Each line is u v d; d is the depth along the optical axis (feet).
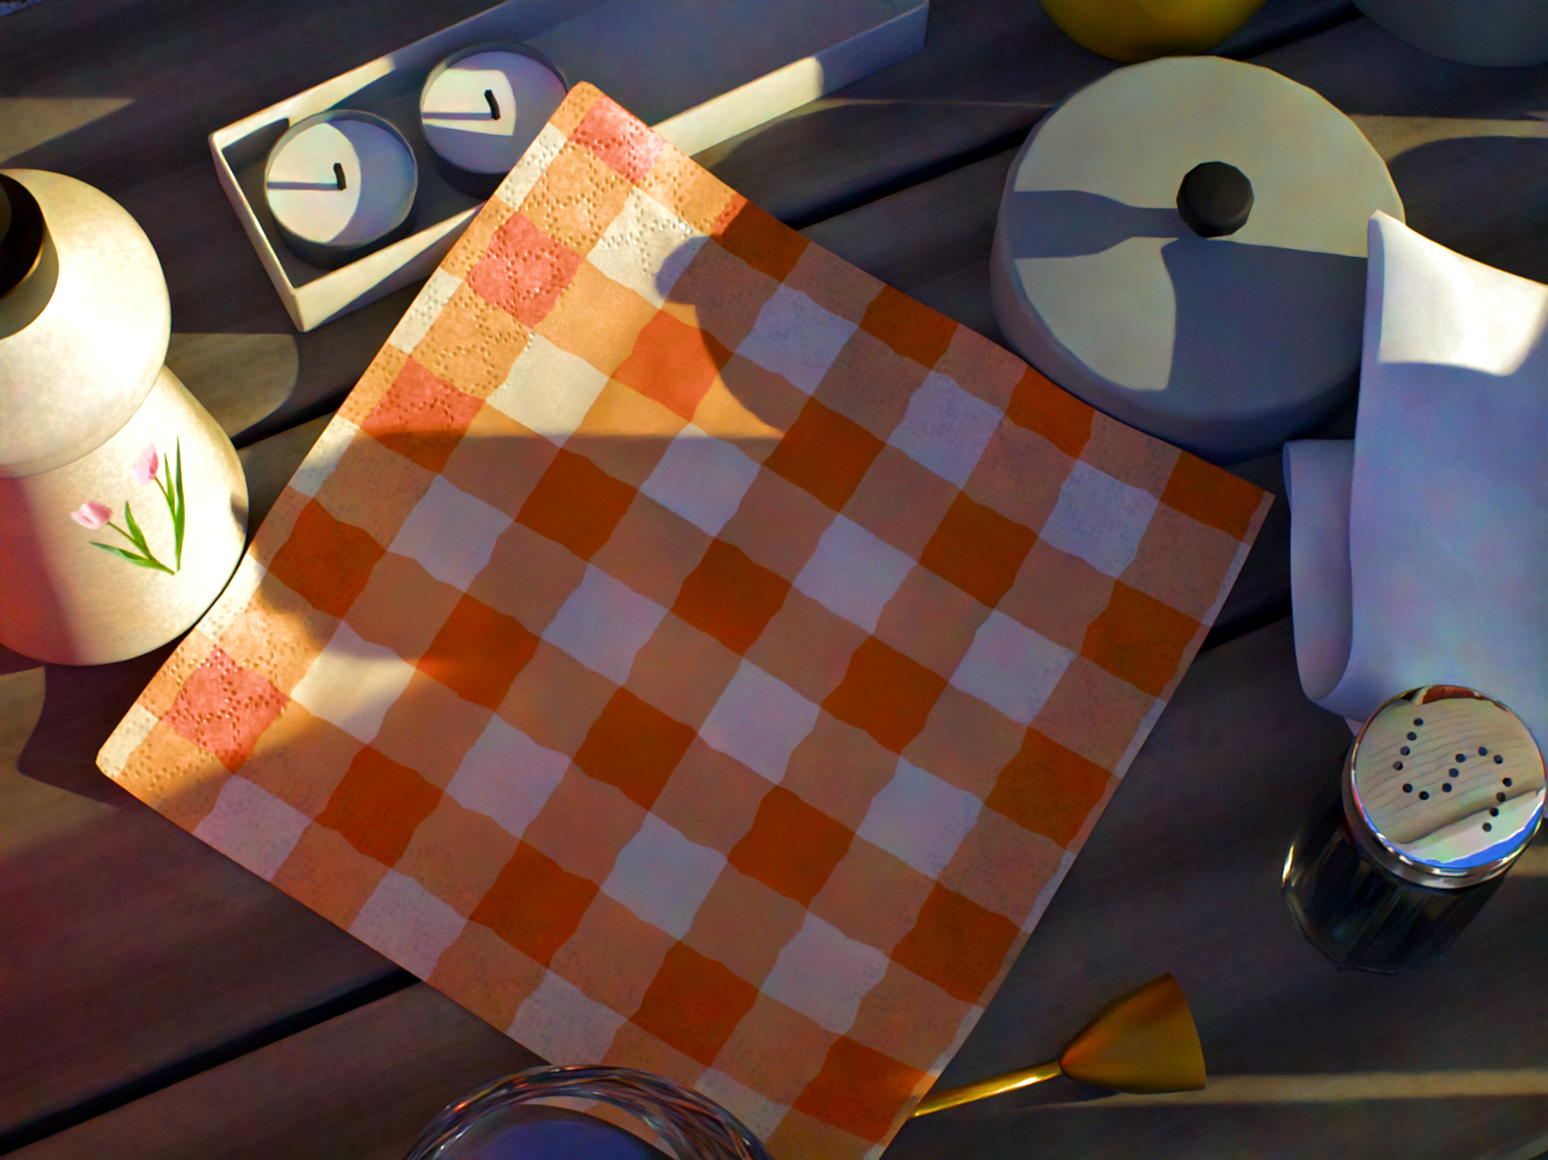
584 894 2.411
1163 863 2.431
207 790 2.434
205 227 2.613
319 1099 2.354
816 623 2.493
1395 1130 2.360
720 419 2.554
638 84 2.660
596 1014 2.378
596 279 2.581
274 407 2.556
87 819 2.429
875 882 2.418
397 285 2.584
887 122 2.658
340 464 2.524
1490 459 2.415
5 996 2.378
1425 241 2.461
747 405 2.559
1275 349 2.478
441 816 2.431
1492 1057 2.381
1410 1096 2.369
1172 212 2.514
